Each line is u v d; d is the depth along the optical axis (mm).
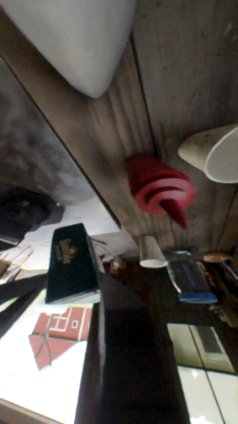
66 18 57
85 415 1335
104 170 246
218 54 133
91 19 65
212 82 148
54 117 184
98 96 156
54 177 299
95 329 1917
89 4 59
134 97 162
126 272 2582
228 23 119
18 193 336
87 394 1435
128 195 292
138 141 202
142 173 107
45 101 171
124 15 91
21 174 298
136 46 132
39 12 55
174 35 126
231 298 1247
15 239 292
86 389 1445
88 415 1329
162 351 1490
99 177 259
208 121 177
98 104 170
